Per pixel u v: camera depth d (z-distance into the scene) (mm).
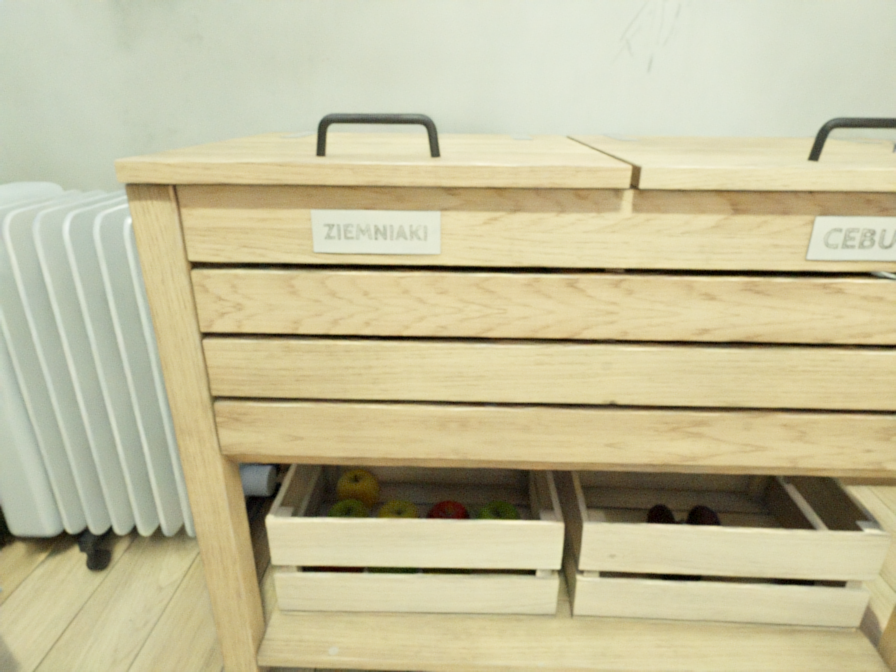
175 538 1057
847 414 603
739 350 574
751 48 924
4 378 840
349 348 585
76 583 958
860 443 610
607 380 590
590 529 750
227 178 509
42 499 922
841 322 559
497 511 928
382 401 622
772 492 1012
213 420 621
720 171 494
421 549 767
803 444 612
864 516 773
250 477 1009
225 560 693
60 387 851
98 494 943
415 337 625
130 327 820
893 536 1075
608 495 1059
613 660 757
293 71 957
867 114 956
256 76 962
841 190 498
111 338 841
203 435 626
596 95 958
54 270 779
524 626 804
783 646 778
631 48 929
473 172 501
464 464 655
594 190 519
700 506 926
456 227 535
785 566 758
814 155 532
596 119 972
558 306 561
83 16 935
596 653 766
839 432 606
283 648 769
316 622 808
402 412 612
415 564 777
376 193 525
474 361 587
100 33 944
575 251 540
